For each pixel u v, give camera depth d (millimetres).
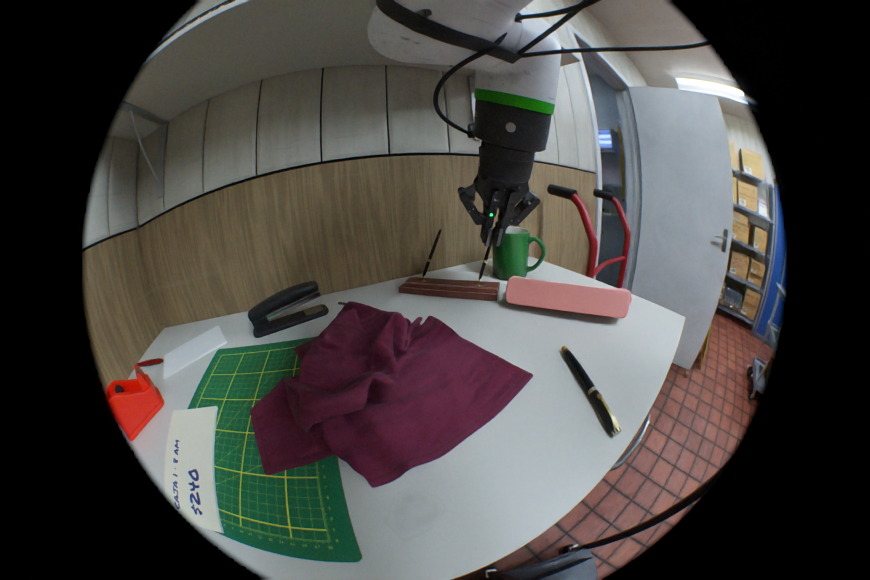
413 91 418
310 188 393
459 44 119
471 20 93
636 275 1272
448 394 206
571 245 782
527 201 332
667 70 667
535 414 168
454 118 475
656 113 754
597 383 181
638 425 111
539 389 196
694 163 633
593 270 516
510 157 256
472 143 512
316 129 364
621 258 637
